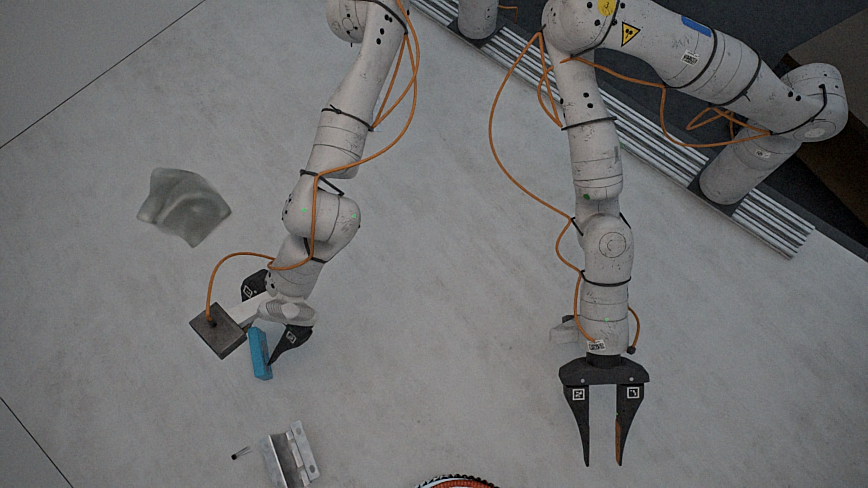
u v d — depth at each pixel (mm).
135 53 1298
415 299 1059
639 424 968
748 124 946
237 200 1145
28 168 1179
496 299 1058
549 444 956
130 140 1204
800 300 1053
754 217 1113
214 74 1273
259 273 896
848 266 1079
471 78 1263
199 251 1102
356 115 740
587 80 766
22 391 999
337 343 1027
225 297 1064
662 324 1037
